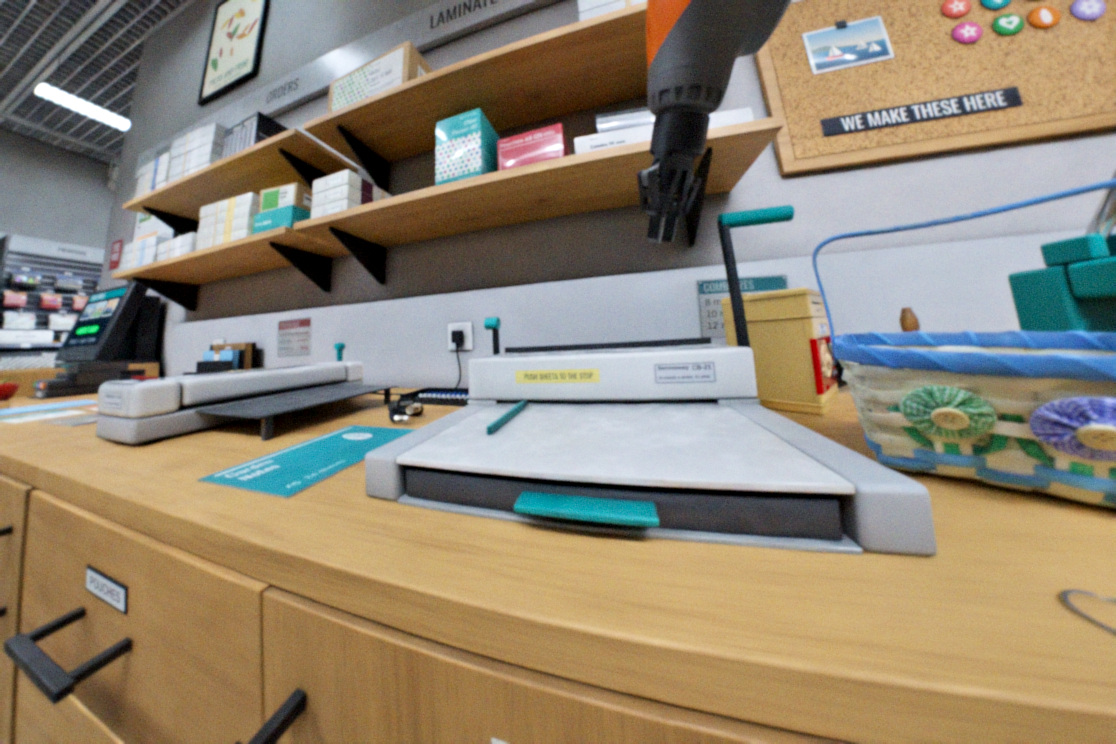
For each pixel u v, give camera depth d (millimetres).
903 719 93
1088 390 152
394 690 146
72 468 314
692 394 369
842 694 98
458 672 137
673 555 168
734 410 328
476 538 195
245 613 183
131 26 1850
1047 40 537
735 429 266
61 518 278
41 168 2732
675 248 739
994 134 553
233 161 950
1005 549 143
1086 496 161
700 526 182
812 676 102
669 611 132
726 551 167
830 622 119
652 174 364
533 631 133
